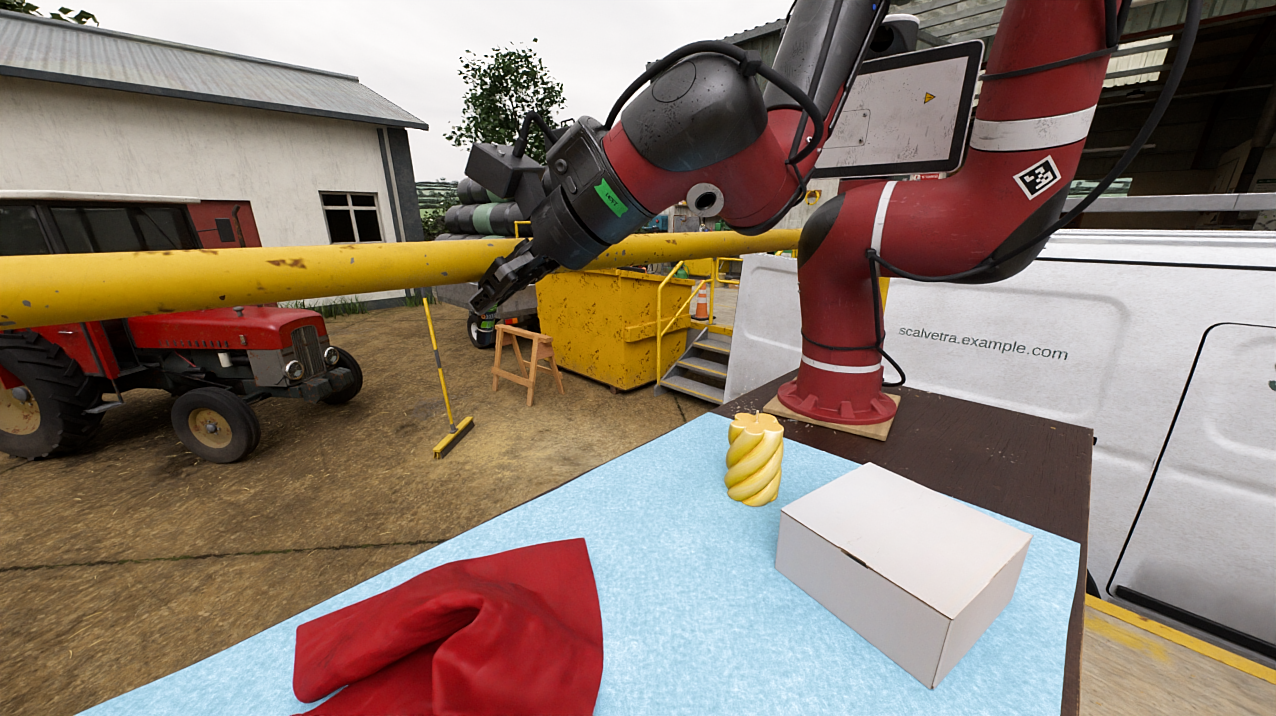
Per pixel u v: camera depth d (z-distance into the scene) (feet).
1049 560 1.524
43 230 9.952
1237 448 4.198
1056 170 1.600
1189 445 4.393
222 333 11.217
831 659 1.184
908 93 2.103
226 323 11.154
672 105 1.116
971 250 1.817
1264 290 4.117
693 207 1.322
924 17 19.027
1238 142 37.689
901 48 2.092
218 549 8.197
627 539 1.631
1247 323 4.158
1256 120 36.837
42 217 9.887
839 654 1.197
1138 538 4.734
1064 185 1.642
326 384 12.075
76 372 10.888
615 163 1.224
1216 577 4.399
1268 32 28.197
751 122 1.142
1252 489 4.168
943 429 2.493
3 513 9.232
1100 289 4.835
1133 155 1.240
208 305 1.168
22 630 6.587
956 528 1.325
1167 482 4.515
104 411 11.439
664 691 1.105
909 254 1.953
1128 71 35.861
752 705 1.072
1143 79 36.915
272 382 11.619
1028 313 5.244
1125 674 3.824
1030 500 1.864
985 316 5.520
